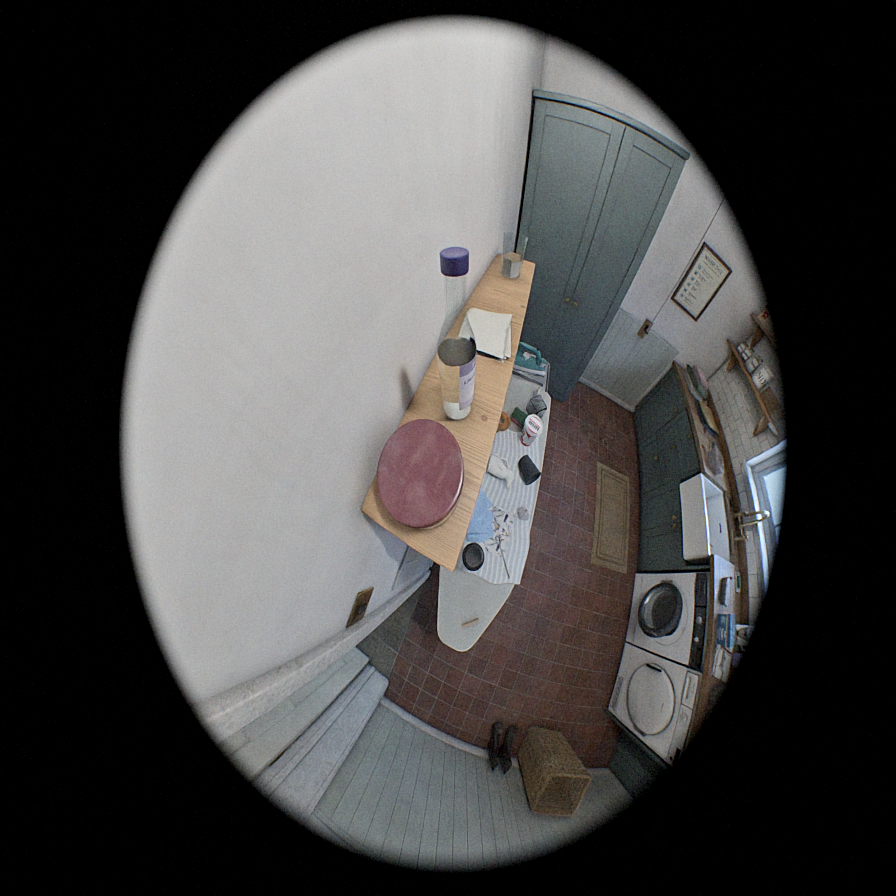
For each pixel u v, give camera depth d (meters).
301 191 0.068
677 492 0.964
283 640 0.145
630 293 1.111
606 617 1.145
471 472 0.306
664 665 0.532
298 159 0.052
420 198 0.182
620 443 1.797
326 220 0.098
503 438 0.919
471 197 0.301
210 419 0.064
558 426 1.924
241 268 0.057
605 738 0.642
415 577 0.977
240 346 0.075
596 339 1.248
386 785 0.393
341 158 0.077
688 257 0.552
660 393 1.381
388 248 0.178
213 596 0.065
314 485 0.183
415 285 0.258
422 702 1.020
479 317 0.449
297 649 0.171
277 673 0.122
